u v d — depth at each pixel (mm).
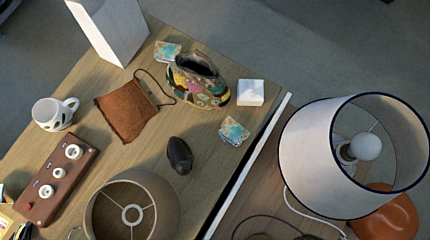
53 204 823
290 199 942
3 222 841
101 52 923
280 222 925
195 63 799
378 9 2024
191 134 911
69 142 867
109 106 924
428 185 1728
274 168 967
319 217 929
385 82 1889
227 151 898
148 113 915
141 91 934
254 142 1632
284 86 1876
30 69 1893
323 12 2014
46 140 903
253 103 913
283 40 1958
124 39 867
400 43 1960
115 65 966
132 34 896
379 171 1746
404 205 1002
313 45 1950
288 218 928
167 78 864
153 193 728
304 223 924
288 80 1886
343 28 1985
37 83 1869
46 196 814
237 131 883
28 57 1914
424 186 1726
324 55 1933
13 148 896
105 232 838
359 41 1961
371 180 1733
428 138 550
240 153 897
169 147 827
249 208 935
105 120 918
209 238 841
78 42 1943
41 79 1876
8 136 1782
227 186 1719
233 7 2018
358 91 1872
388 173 1744
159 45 952
